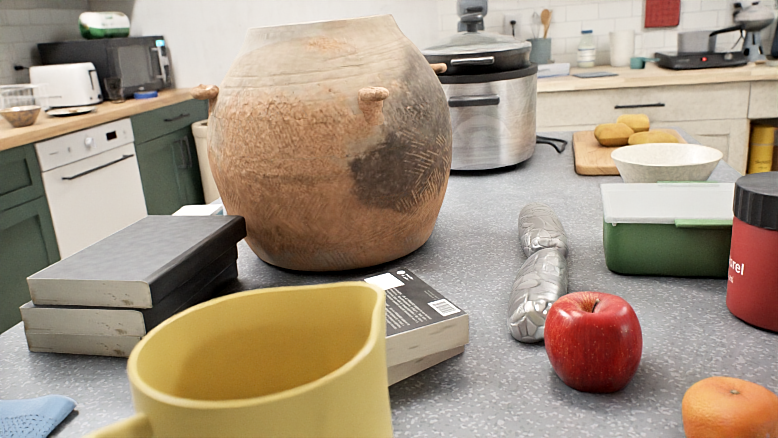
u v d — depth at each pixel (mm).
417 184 761
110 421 524
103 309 603
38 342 647
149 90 3361
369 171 719
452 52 1150
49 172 2428
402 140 730
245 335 373
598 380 500
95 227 2680
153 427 277
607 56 3175
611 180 1110
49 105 2960
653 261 709
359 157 711
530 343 594
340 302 371
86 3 3587
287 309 372
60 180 2484
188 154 3351
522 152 1221
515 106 1180
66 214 2514
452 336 537
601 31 3146
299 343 379
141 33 3600
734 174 1089
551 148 1392
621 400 501
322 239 751
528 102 1208
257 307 370
